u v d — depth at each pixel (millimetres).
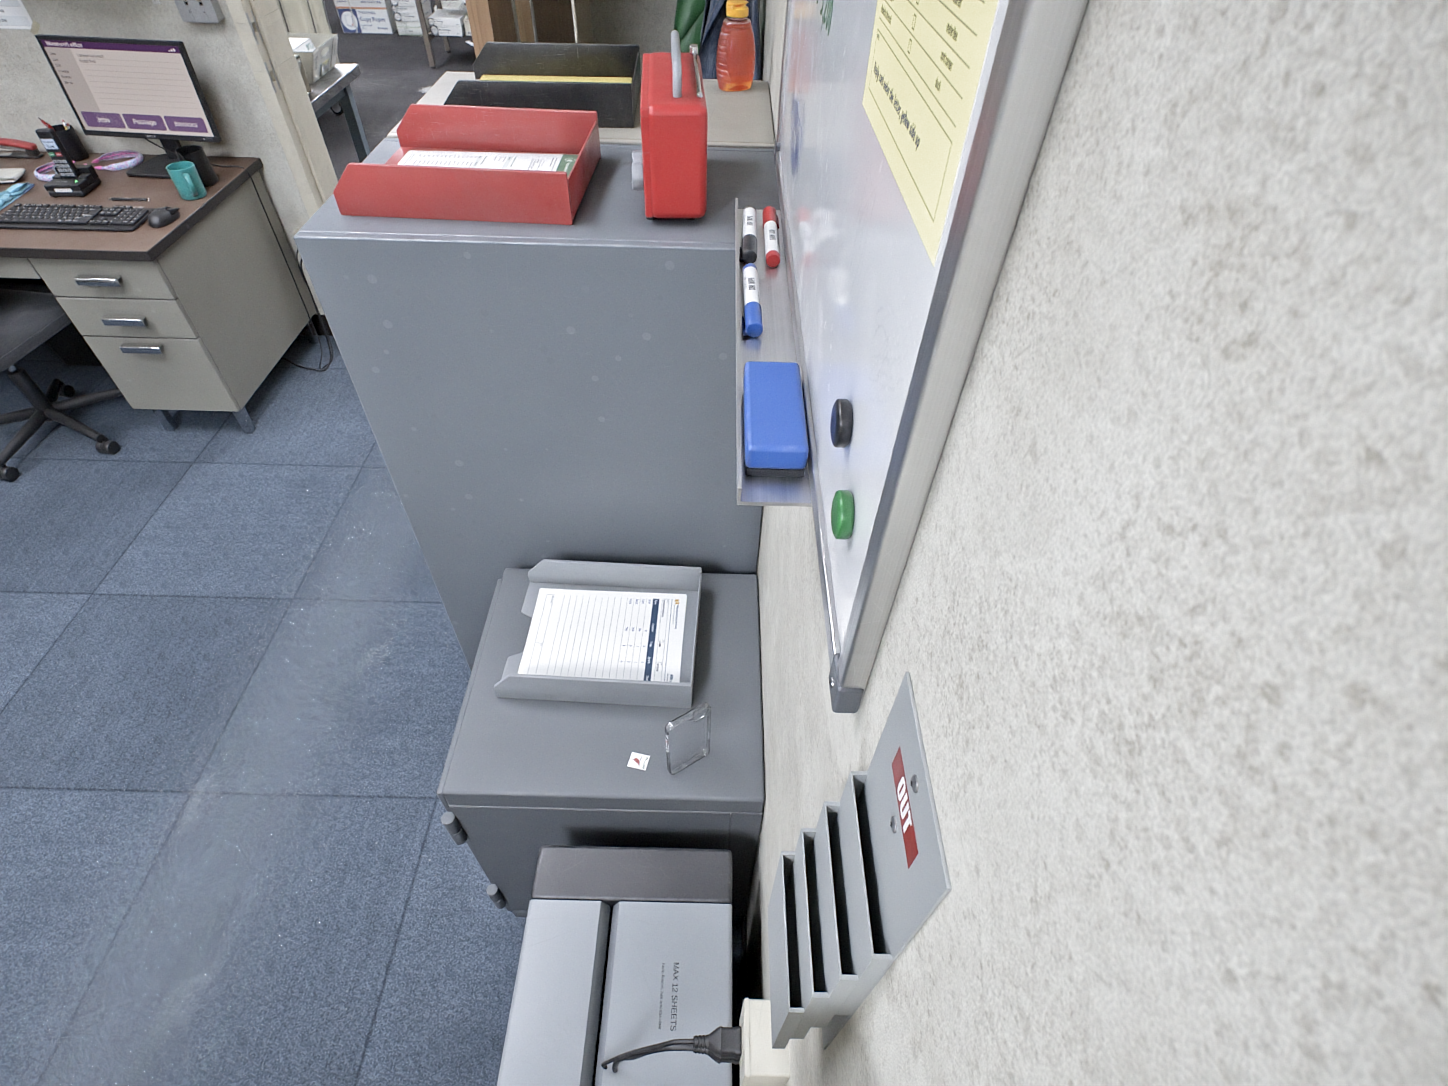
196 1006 1493
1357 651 105
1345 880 106
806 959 437
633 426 1206
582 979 1000
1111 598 170
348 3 6535
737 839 1232
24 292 2513
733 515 1355
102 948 1561
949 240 246
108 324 2338
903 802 335
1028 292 220
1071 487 190
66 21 2383
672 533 1393
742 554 1434
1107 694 170
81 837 1719
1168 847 147
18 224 2243
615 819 1178
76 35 2411
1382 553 101
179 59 2328
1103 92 179
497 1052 1450
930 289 284
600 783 1130
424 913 1622
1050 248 206
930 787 300
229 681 2014
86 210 2292
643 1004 981
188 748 1877
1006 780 226
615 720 1204
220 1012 1487
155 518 2434
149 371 2498
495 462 1268
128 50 2323
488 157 1162
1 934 1575
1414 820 96
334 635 2127
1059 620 195
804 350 688
